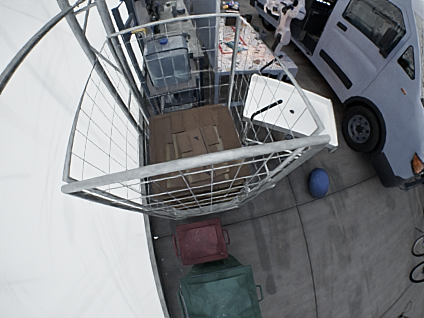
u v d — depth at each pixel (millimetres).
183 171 970
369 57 1175
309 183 1780
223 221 1764
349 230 1680
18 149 371
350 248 1595
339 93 1977
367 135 1683
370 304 1232
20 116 372
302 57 2884
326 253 1601
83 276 588
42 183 496
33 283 288
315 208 1799
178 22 1758
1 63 203
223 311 825
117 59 672
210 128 1053
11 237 270
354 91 1652
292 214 1782
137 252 1314
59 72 599
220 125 1088
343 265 1524
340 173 1956
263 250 1650
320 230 1704
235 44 771
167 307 1359
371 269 1447
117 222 1133
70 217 643
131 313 840
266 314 1379
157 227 1732
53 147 593
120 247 1066
